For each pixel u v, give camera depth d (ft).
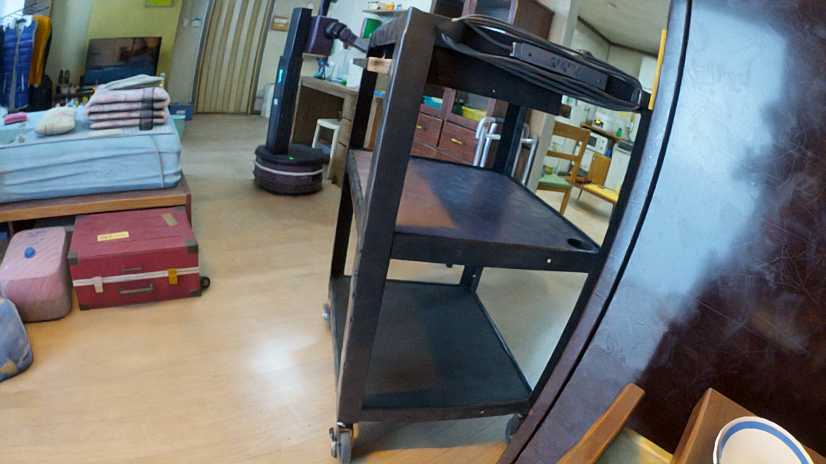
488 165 7.234
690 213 0.837
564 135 8.405
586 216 12.514
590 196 15.745
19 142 3.141
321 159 8.717
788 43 0.529
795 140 0.571
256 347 4.037
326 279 5.800
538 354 5.079
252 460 2.623
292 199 8.405
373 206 2.212
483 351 3.949
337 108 12.264
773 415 0.580
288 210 7.815
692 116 0.804
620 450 0.698
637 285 0.966
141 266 3.755
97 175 4.257
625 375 0.985
